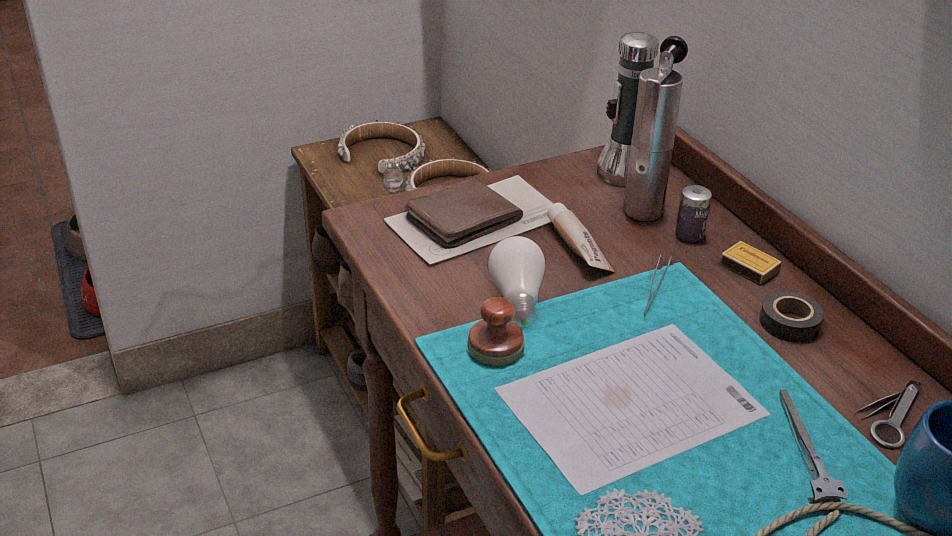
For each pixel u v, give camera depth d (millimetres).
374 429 1381
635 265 1135
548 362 996
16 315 2306
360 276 1122
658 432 921
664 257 1148
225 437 2014
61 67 1688
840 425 933
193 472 1939
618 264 1136
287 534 1826
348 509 1874
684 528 833
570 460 892
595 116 1514
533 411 940
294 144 1962
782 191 1172
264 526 1839
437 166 1837
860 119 1033
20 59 3377
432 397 1070
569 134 1601
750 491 867
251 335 2160
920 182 982
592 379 976
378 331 1200
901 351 1024
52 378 2136
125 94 1761
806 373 996
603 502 853
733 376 984
